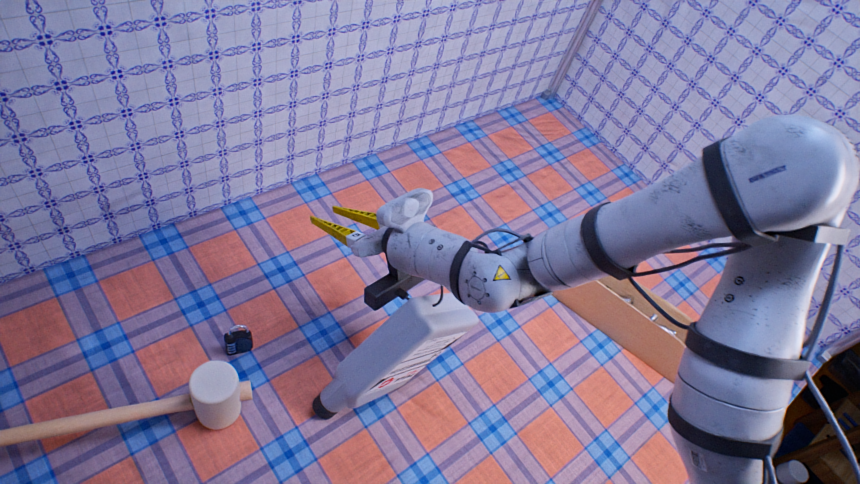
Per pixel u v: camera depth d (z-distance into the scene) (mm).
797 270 474
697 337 495
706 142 1252
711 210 449
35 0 608
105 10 661
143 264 946
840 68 1005
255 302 956
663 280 1231
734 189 434
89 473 750
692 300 1217
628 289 1074
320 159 1133
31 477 731
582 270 561
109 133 788
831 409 1837
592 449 953
